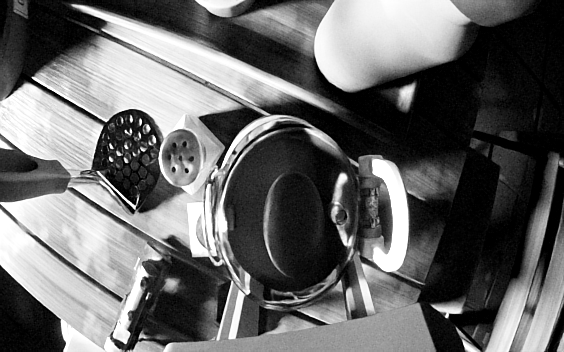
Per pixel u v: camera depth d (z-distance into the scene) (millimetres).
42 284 369
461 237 650
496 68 1152
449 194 399
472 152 649
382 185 390
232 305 142
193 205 373
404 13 159
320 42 324
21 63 328
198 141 276
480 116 1164
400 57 191
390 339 92
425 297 662
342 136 381
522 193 1218
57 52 343
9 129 345
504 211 1215
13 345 1104
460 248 654
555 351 697
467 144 395
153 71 358
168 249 385
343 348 95
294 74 364
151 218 374
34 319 1102
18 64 322
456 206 642
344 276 146
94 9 311
